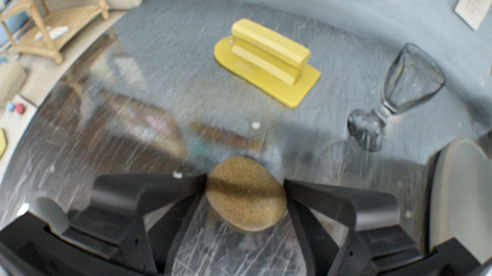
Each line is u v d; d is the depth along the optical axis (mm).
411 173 161
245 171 105
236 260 121
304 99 195
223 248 125
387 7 231
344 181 155
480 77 203
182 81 195
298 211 101
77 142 153
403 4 211
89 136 157
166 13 267
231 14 269
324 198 73
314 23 277
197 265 117
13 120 189
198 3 286
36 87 240
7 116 191
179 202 102
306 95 197
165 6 280
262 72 201
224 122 175
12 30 274
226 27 249
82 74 197
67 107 171
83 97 179
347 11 271
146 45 224
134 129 165
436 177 147
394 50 288
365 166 163
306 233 87
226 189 103
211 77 200
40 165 135
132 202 51
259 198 99
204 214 136
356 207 53
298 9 302
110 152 152
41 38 271
